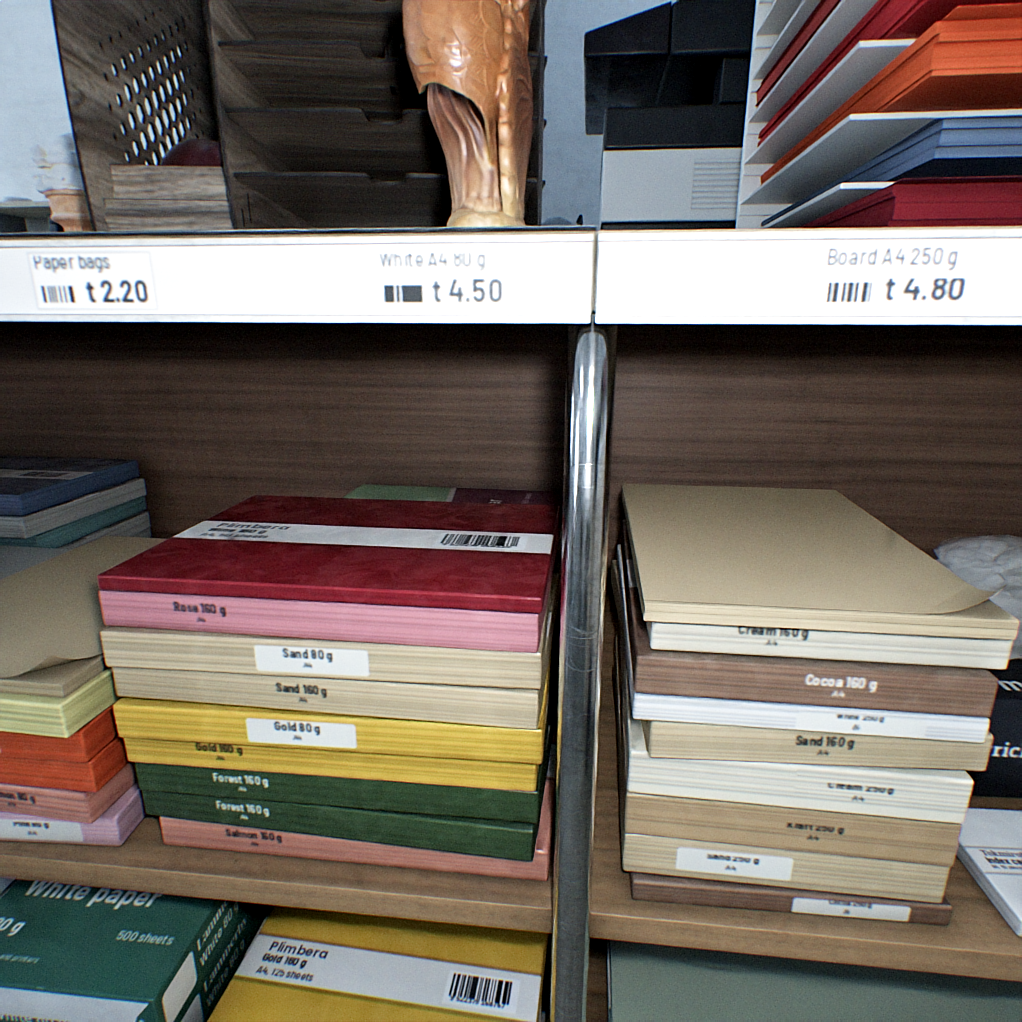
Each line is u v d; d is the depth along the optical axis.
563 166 5.013
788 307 0.292
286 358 0.925
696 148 0.997
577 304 0.302
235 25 0.479
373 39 0.530
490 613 0.405
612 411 0.331
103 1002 0.545
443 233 0.305
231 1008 0.603
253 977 0.632
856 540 0.500
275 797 0.470
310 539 0.503
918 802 0.411
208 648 0.432
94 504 0.886
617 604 0.629
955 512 0.882
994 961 0.421
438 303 0.309
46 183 0.611
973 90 0.409
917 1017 0.672
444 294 0.307
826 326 0.835
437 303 0.309
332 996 0.614
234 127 0.474
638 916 0.444
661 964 0.726
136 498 0.964
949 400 0.843
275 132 0.503
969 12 0.368
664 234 0.287
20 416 0.996
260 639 0.428
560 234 0.292
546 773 0.537
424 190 0.516
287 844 0.488
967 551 0.895
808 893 0.442
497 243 0.298
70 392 0.976
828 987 0.702
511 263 0.300
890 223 0.409
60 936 0.595
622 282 0.297
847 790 0.416
